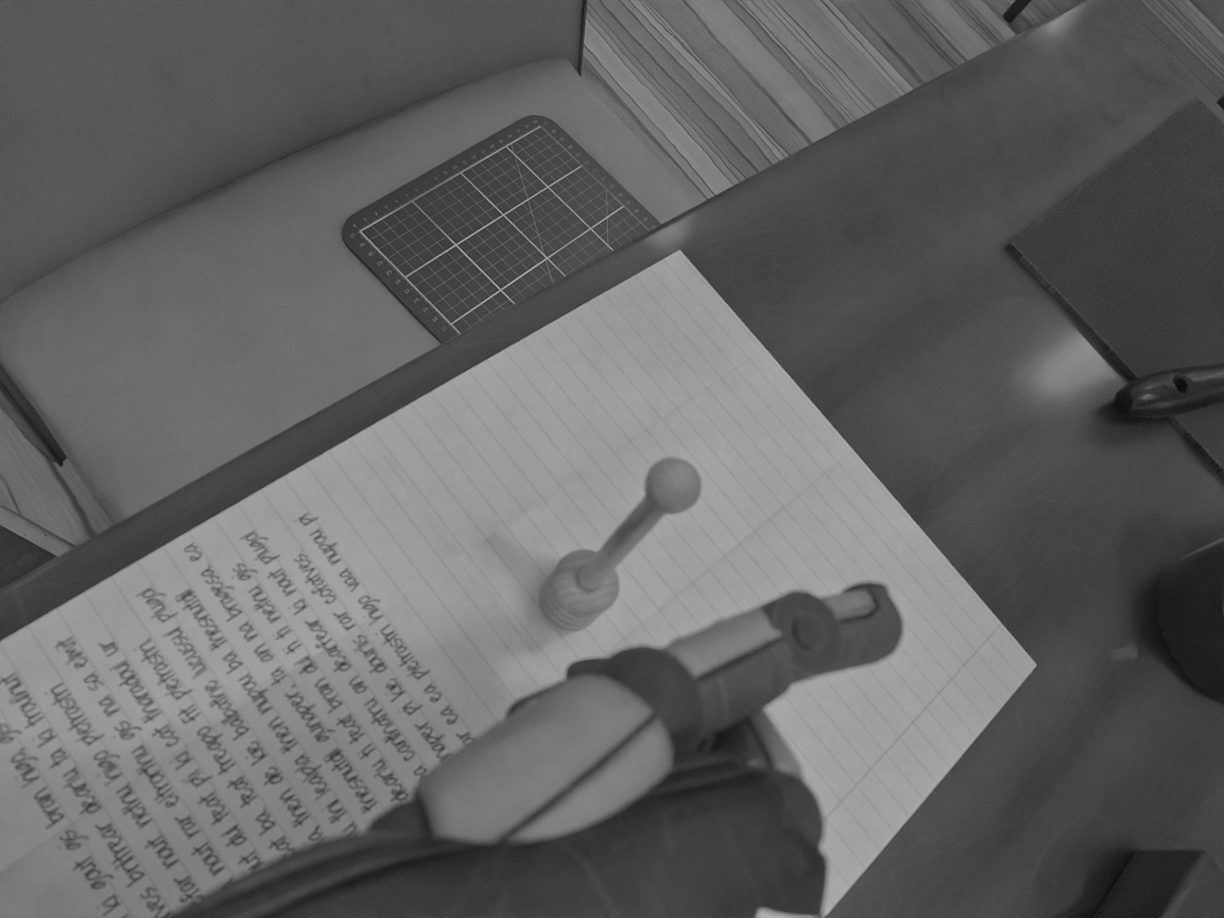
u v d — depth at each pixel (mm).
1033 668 315
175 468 535
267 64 590
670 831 104
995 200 412
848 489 324
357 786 240
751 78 1516
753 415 325
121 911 214
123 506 523
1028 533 339
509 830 99
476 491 284
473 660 262
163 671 238
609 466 300
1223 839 309
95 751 226
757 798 112
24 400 606
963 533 331
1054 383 375
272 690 244
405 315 620
